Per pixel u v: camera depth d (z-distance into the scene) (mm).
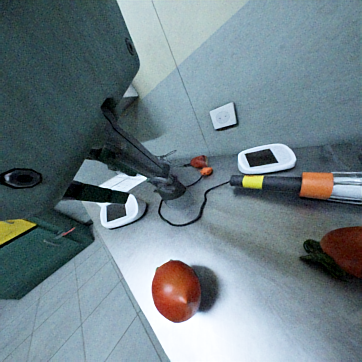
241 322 112
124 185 644
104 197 119
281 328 102
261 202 229
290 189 201
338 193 165
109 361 563
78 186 97
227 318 117
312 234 155
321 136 322
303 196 191
